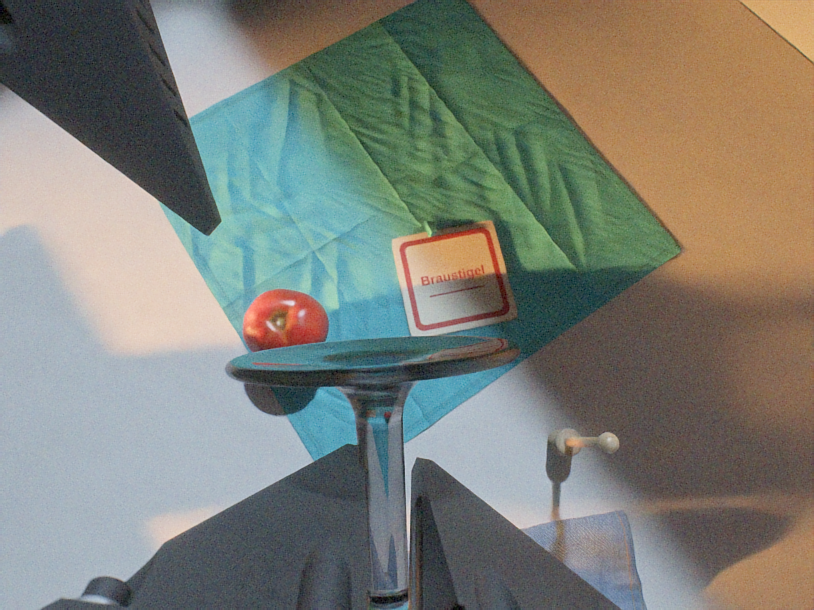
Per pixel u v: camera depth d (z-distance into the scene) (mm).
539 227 460
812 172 478
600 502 397
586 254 454
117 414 414
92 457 405
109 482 400
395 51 514
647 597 378
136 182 93
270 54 514
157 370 424
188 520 392
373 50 515
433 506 106
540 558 97
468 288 442
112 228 460
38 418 413
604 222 462
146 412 415
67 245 456
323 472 108
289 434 410
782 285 447
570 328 435
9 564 383
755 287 446
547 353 429
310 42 518
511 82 504
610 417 415
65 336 432
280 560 78
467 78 506
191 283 446
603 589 372
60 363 426
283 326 380
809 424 414
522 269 449
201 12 529
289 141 485
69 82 85
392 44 516
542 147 484
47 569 382
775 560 385
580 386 422
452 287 442
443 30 522
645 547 388
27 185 472
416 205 466
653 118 494
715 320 438
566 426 413
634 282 446
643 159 482
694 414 416
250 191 470
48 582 380
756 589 380
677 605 377
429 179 474
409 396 417
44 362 426
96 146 89
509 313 435
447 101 497
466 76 506
